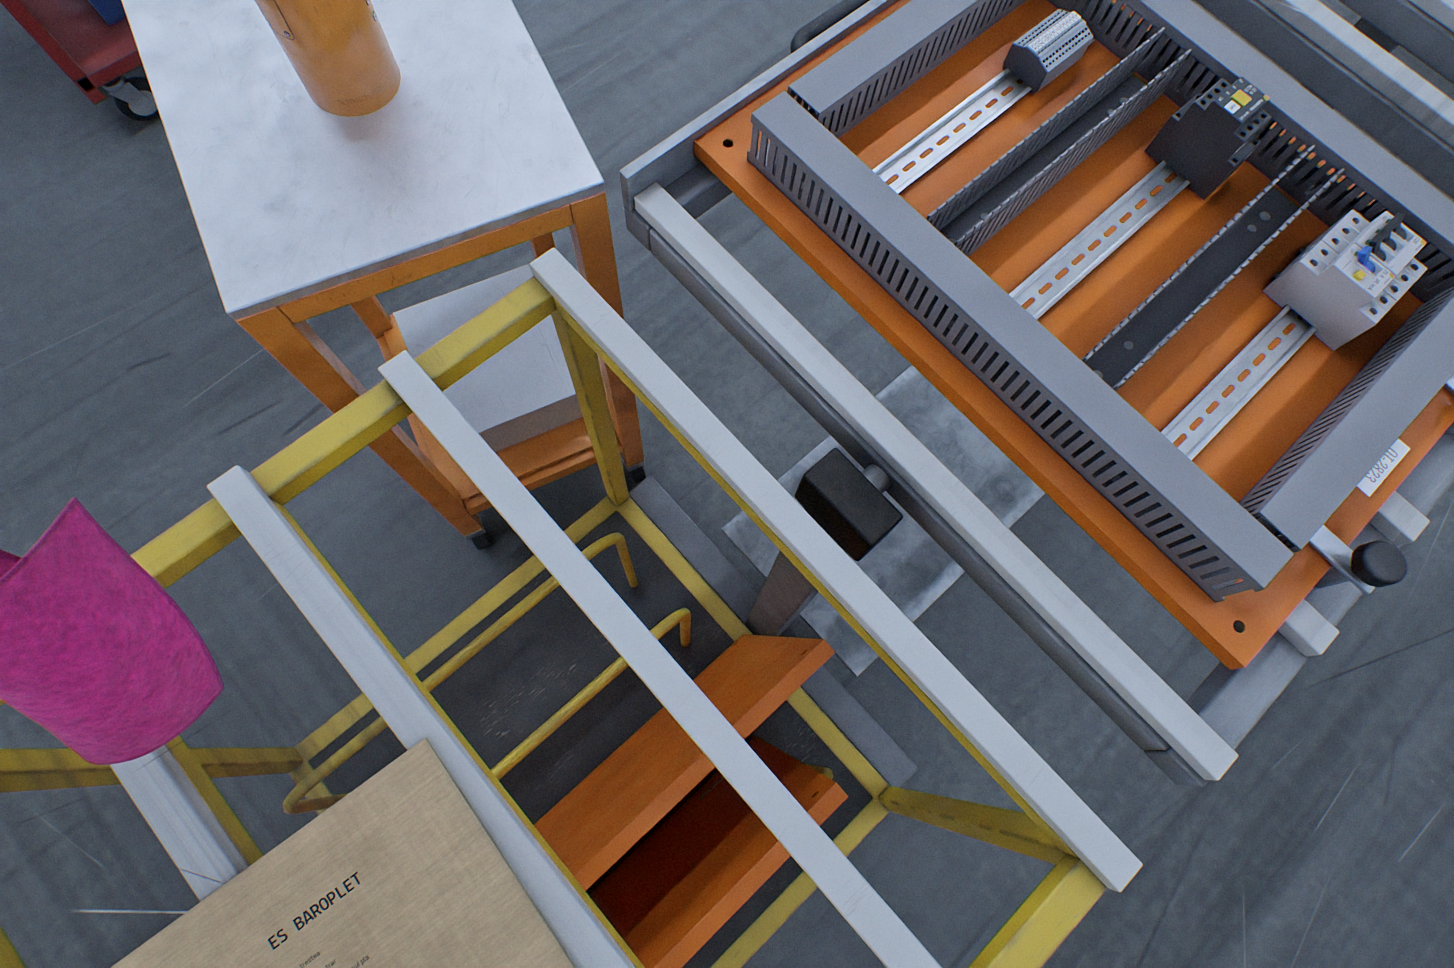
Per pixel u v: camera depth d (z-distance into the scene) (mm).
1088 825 633
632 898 1072
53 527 472
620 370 758
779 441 1689
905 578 1384
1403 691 1600
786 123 729
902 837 1459
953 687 660
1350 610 1647
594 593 667
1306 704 1580
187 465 1596
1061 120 788
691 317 1769
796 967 1382
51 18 1721
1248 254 788
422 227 761
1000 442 722
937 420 1482
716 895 856
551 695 1357
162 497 1572
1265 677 699
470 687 1353
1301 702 1581
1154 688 670
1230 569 684
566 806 1215
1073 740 1531
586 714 1351
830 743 1364
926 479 717
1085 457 683
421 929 578
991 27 864
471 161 787
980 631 1587
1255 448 724
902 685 1545
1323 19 925
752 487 704
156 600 541
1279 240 798
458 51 829
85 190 1776
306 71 746
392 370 719
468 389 1338
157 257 1736
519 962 575
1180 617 684
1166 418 728
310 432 717
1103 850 627
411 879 587
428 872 589
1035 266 771
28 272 1706
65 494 1563
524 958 576
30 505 1552
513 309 767
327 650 1501
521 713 1345
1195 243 791
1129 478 657
